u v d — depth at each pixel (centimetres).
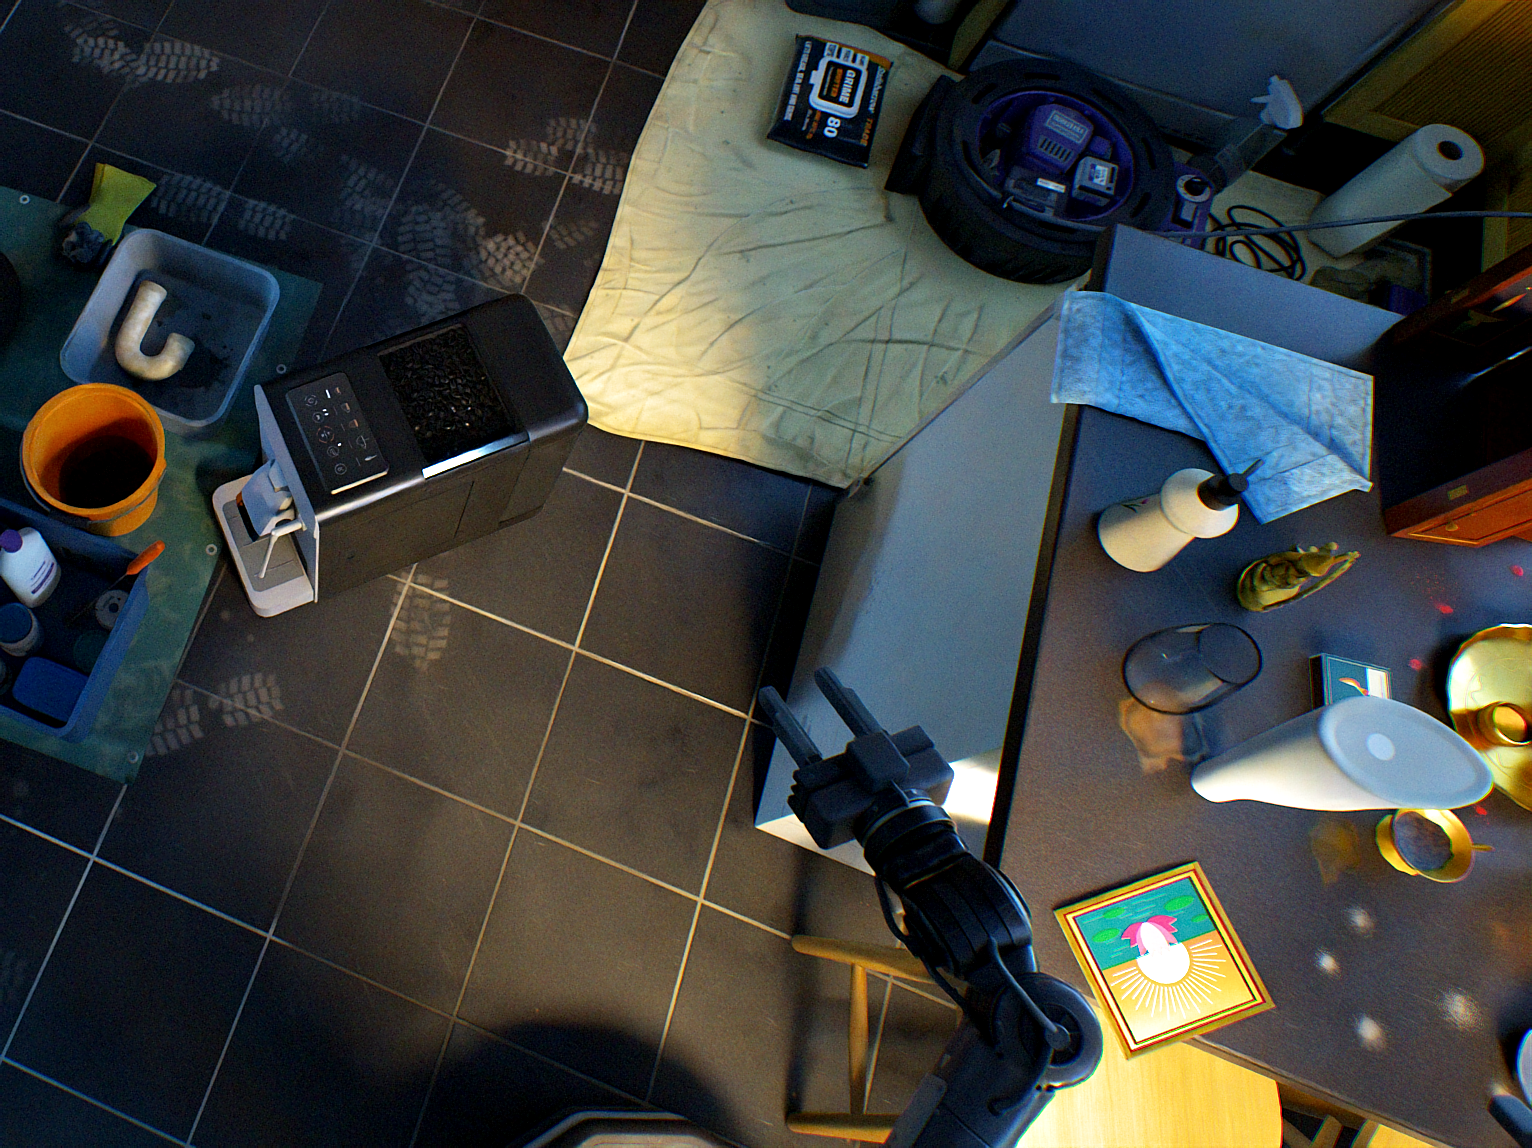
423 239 252.6
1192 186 242.3
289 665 217.8
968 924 88.8
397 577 224.5
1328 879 120.2
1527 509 124.2
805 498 231.8
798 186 258.5
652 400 238.1
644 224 254.0
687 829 208.1
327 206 255.3
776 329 244.7
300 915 201.7
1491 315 137.0
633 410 237.2
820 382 240.2
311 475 185.4
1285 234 255.8
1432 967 117.3
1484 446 137.5
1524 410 139.2
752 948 200.9
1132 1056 113.4
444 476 187.2
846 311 246.5
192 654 218.3
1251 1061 114.0
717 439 235.0
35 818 207.0
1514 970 117.3
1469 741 125.5
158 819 207.2
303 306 245.8
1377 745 103.2
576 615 222.2
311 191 256.7
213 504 222.0
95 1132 189.1
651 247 251.6
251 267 235.0
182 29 272.7
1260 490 135.7
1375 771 102.4
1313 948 117.7
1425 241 256.1
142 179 255.2
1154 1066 136.7
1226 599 131.1
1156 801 122.8
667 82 267.8
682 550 227.4
